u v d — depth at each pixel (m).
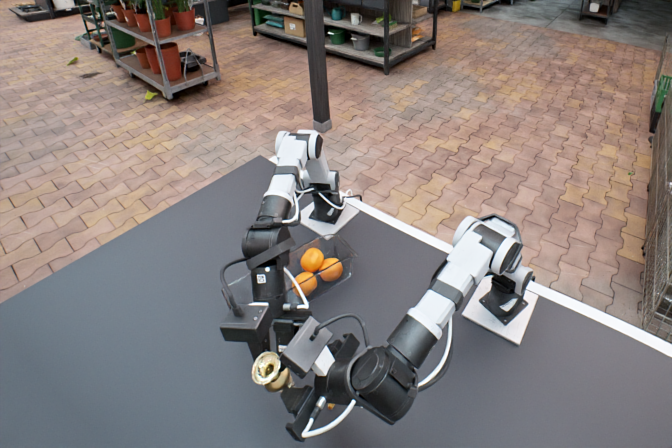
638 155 2.827
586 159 2.791
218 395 0.665
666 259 1.448
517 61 4.687
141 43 4.464
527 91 3.897
